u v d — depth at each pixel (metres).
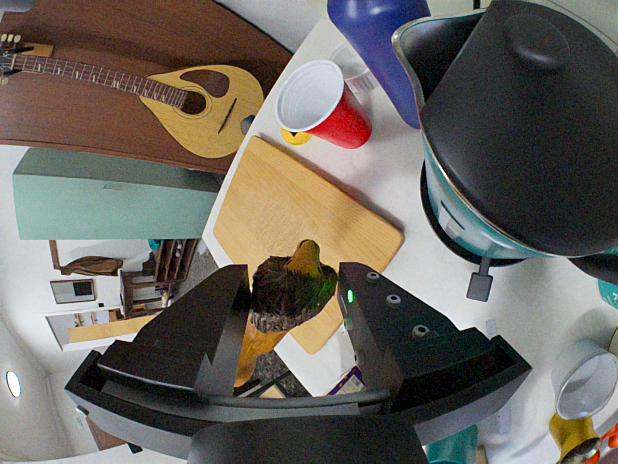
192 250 2.360
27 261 0.939
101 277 1.838
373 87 0.303
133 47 0.358
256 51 0.635
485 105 0.057
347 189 0.335
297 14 0.390
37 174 0.644
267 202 0.397
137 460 0.597
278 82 0.424
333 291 0.115
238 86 0.555
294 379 1.570
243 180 0.439
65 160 0.906
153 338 0.060
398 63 0.139
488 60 0.054
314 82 0.257
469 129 0.062
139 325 3.115
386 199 0.302
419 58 0.092
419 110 0.080
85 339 2.122
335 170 0.347
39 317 1.185
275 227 0.386
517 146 0.052
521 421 0.164
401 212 0.290
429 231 0.270
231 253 0.459
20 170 0.523
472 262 0.220
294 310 0.100
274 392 1.280
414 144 0.278
